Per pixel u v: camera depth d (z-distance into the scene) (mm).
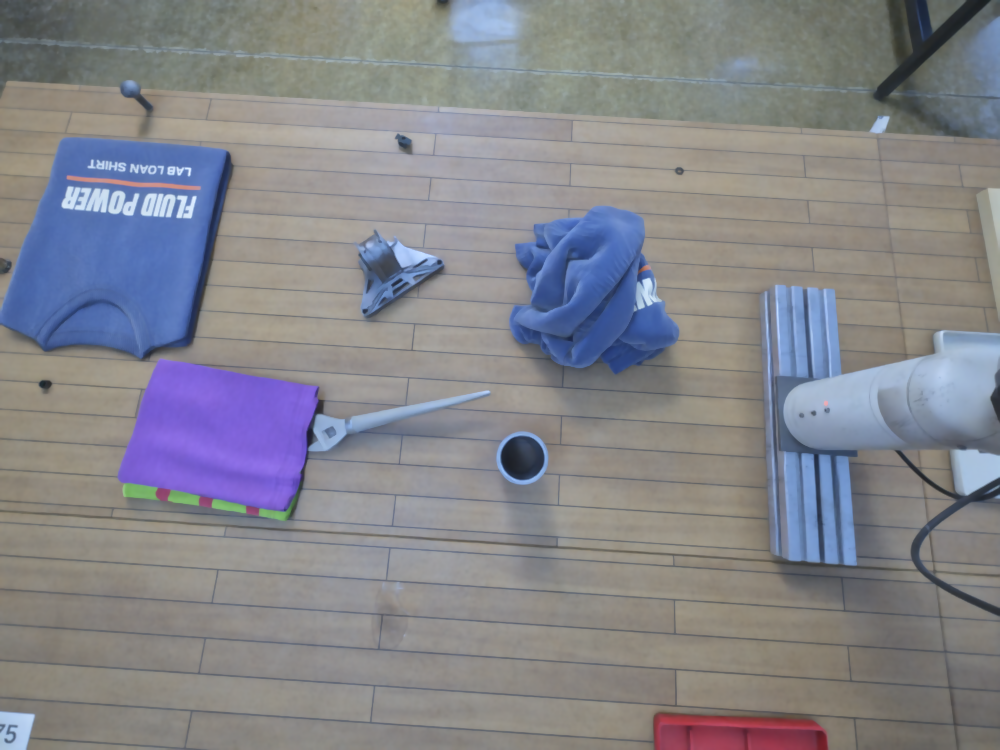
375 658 532
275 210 656
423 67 1786
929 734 519
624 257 493
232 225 651
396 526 564
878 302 632
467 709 522
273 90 1758
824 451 542
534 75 1781
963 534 567
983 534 567
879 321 626
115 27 1816
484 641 537
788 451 542
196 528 562
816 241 652
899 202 666
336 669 529
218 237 647
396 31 1822
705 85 1777
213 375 576
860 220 660
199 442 565
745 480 579
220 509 567
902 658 536
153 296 614
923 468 584
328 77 1772
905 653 537
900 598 550
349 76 1774
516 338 608
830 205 665
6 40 1799
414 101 1751
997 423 337
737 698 526
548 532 564
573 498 573
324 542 559
